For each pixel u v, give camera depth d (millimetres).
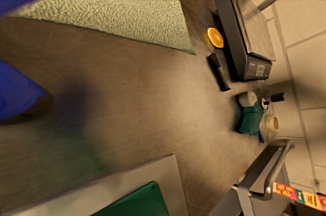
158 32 212
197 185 222
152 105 186
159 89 198
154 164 163
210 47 318
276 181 583
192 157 224
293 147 582
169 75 216
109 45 159
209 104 280
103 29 155
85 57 140
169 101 208
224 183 275
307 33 469
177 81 226
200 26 301
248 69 364
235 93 373
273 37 547
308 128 557
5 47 104
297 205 708
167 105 204
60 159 116
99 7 156
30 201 101
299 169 639
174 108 213
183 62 244
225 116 317
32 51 114
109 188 127
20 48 110
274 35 543
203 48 296
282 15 504
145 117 176
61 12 131
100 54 150
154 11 213
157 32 211
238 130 352
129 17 181
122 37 171
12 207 96
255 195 337
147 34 197
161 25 219
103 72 150
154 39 204
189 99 240
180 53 242
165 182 169
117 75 160
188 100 238
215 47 334
